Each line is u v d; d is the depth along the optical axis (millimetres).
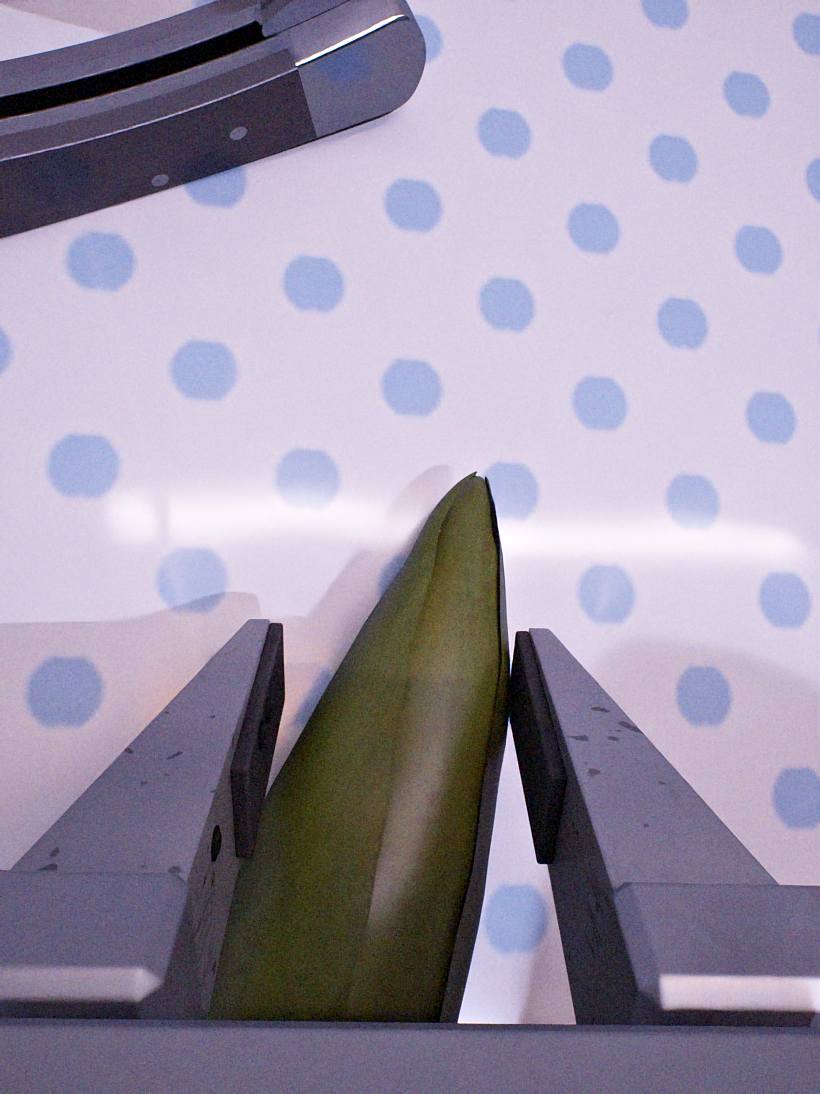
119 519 133
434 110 159
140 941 64
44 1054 50
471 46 163
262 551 137
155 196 144
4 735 124
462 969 105
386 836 103
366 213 152
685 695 148
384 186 154
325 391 144
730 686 150
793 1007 63
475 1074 50
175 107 127
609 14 172
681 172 169
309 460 142
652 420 157
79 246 140
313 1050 51
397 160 155
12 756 124
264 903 103
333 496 141
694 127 171
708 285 165
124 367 138
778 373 165
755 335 165
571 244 160
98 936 64
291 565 138
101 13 148
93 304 139
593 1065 51
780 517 159
